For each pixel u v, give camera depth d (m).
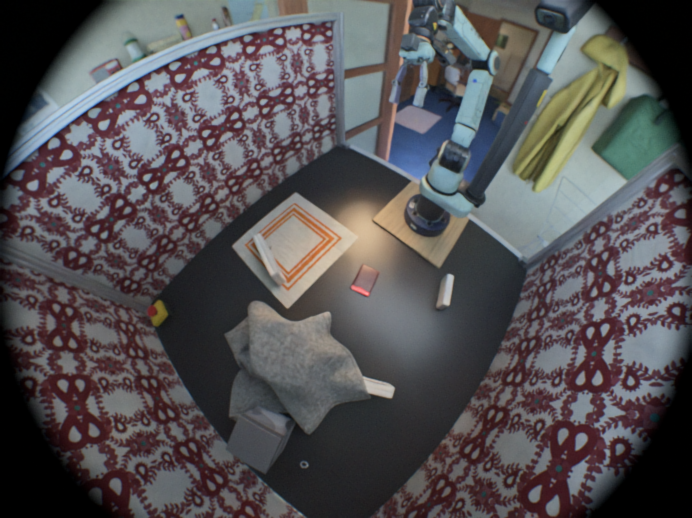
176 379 0.454
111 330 0.334
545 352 0.322
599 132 0.492
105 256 0.357
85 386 0.178
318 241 0.699
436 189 0.555
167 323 0.546
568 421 0.165
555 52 0.160
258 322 0.432
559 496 0.096
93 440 0.129
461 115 0.411
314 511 0.311
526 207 1.126
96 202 0.281
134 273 0.469
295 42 0.426
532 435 0.205
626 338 0.149
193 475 0.229
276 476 0.360
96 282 0.349
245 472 0.342
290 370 0.371
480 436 0.314
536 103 0.249
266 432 0.327
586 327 0.244
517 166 0.930
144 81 0.231
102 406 0.184
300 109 0.647
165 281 0.603
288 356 0.385
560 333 0.310
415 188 0.807
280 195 0.799
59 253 0.234
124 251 0.409
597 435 0.112
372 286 0.626
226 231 0.723
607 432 0.103
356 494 0.342
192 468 0.243
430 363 0.521
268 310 0.501
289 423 0.416
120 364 0.295
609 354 0.166
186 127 0.388
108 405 0.197
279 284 0.612
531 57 2.498
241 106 0.474
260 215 0.754
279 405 0.460
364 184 0.824
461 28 0.224
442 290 0.587
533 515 0.101
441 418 0.443
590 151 0.580
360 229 0.722
